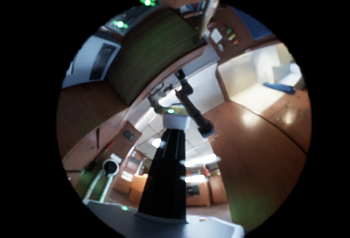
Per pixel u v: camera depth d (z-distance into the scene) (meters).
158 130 2.138
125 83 0.242
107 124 0.199
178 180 0.291
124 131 0.663
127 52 0.157
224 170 0.484
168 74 0.304
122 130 0.642
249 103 0.926
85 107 0.097
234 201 0.235
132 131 0.770
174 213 0.145
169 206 0.171
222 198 1.155
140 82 0.249
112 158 0.406
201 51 0.211
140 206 0.141
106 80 0.198
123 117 0.352
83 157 0.093
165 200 0.194
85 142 0.090
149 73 0.231
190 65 0.806
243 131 0.629
